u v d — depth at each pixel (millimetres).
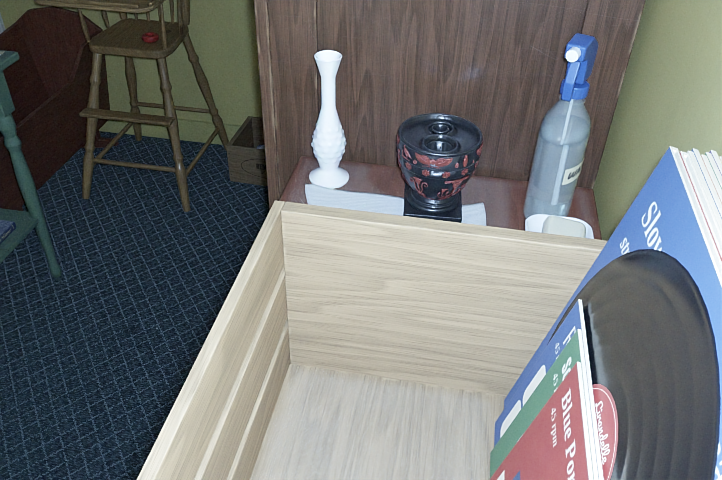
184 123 2839
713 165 470
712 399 342
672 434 367
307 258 625
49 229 2379
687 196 439
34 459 1650
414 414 671
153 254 2283
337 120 961
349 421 662
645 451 388
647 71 862
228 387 508
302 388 693
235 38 2580
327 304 657
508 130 1002
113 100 2846
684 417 361
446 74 966
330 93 933
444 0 904
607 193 998
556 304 607
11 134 1857
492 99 977
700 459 336
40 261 2240
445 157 857
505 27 912
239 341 522
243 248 2320
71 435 1707
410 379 702
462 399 687
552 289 597
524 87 958
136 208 2492
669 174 475
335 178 1007
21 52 2673
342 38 961
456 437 650
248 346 549
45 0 2041
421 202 937
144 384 1842
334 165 998
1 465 1635
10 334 1977
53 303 2084
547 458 493
